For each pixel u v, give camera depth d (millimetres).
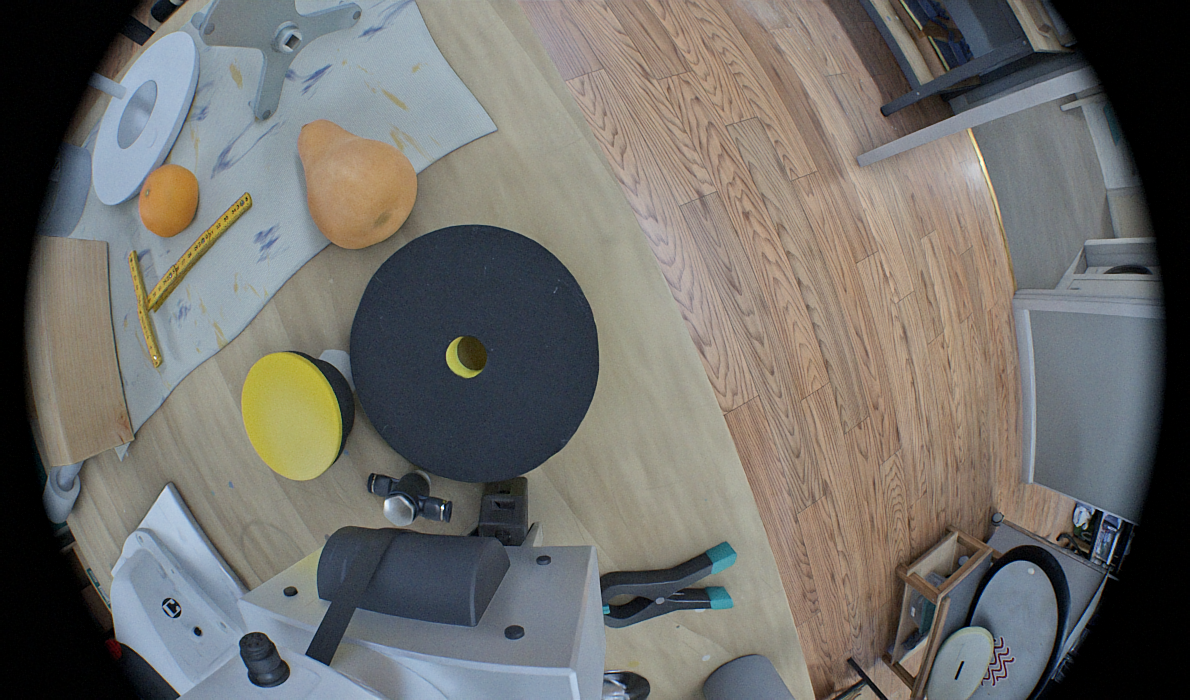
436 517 228
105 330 201
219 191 225
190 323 231
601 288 268
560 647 98
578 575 142
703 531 294
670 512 289
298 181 235
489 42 241
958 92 1088
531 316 235
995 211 1287
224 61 207
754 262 1166
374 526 266
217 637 228
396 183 199
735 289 1168
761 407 1213
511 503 240
